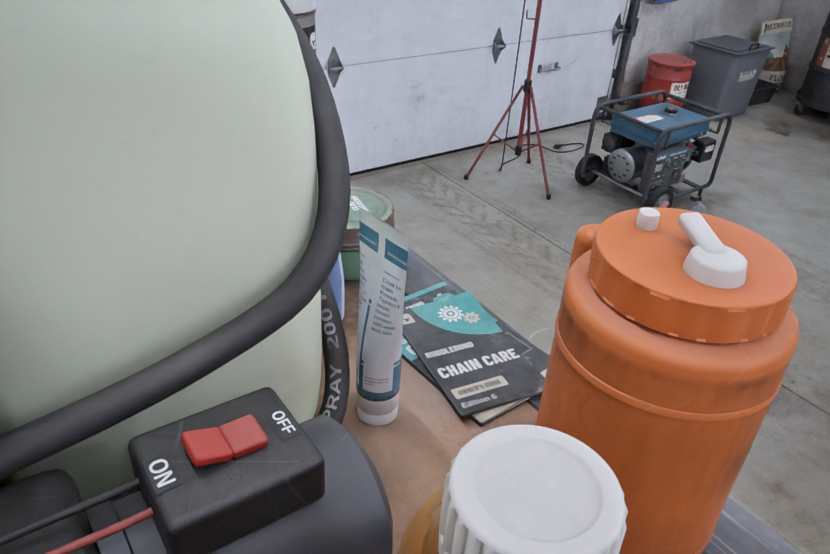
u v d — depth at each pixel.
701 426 0.297
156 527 0.259
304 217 0.322
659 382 0.289
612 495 0.142
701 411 0.292
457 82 3.844
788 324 0.303
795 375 2.497
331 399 0.411
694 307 0.276
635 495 0.325
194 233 0.286
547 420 0.355
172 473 0.252
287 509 0.263
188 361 0.288
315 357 0.375
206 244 0.292
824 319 2.814
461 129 4.030
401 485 0.424
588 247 0.401
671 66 4.496
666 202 3.212
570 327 0.320
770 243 0.320
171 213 0.276
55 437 0.260
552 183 3.799
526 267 3.030
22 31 0.218
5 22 0.215
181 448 0.263
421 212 3.419
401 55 3.543
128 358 0.297
